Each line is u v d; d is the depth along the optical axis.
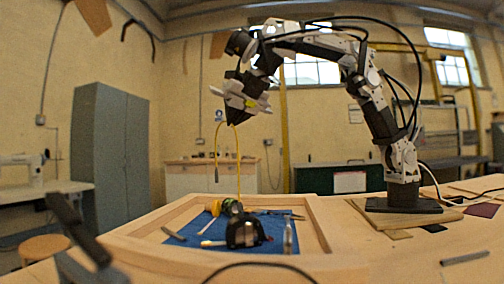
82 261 0.244
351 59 0.495
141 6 2.705
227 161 2.489
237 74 0.478
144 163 2.327
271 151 3.009
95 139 1.589
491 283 0.107
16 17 0.905
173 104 3.342
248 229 0.350
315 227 0.421
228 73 0.503
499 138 2.106
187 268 0.253
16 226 0.932
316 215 0.441
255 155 3.044
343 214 0.501
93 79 1.937
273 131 3.027
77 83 1.713
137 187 2.151
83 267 0.159
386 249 0.284
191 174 2.581
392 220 0.372
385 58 2.808
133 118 2.157
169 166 2.646
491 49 2.358
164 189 3.253
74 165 1.594
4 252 0.752
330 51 0.447
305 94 2.989
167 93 3.380
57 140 1.477
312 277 0.215
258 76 0.431
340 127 2.865
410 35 2.636
